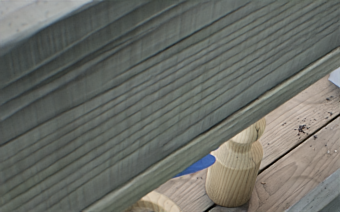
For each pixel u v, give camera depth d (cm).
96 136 24.4
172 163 30.5
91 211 27.9
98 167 26.0
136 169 28.5
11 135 20.7
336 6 32.1
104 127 24.4
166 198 71.4
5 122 20.0
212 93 28.9
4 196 22.6
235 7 25.3
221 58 27.3
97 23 20.0
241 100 31.6
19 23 18.2
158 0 21.5
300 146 82.9
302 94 87.7
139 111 25.4
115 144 25.8
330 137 84.7
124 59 22.4
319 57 35.1
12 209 23.5
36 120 21.1
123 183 28.8
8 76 18.7
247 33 27.4
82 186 26.1
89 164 25.4
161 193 75.2
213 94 29.0
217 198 74.8
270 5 27.2
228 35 26.4
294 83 34.7
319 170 81.5
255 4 26.3
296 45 31.8
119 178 27.9
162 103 26.3
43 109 21.0
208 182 74.5
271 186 78.8
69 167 24.5
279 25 29.1
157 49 23.4
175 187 76.0
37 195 24.1
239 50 28.0
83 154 24.6
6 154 21.1
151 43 22.9
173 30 23.3
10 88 19.1
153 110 26.1
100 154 25.5
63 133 22.7
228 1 24.7
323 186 61.8
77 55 20.4
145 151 28.0
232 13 25.5
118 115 24.5
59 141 22.8
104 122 24.1
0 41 17.7
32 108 20.5
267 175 79.5
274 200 77.8
